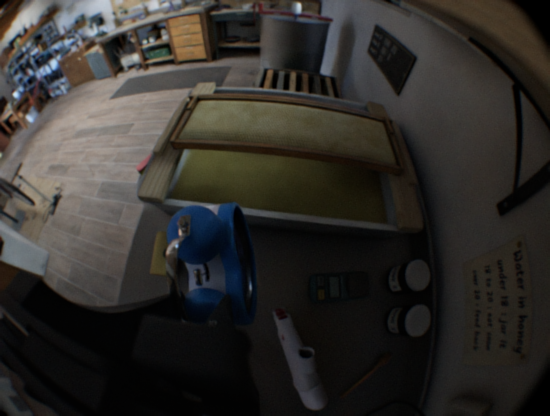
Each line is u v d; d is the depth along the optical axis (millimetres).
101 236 1293
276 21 776
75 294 1064
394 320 302
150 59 2411
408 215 309
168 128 378
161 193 326
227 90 496
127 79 2466
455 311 236
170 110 1938
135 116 1935
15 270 752
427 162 397
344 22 960
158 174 343
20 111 2133
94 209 1399
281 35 842
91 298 1070
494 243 181
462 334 195
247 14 1823
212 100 407
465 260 247
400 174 349
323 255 408
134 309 79
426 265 305
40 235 1257
